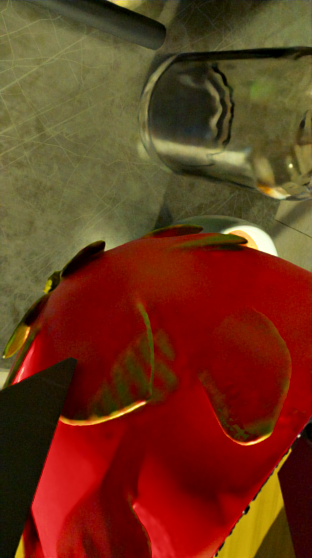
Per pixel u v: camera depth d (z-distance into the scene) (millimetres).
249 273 109
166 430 89
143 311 101
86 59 271
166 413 90
